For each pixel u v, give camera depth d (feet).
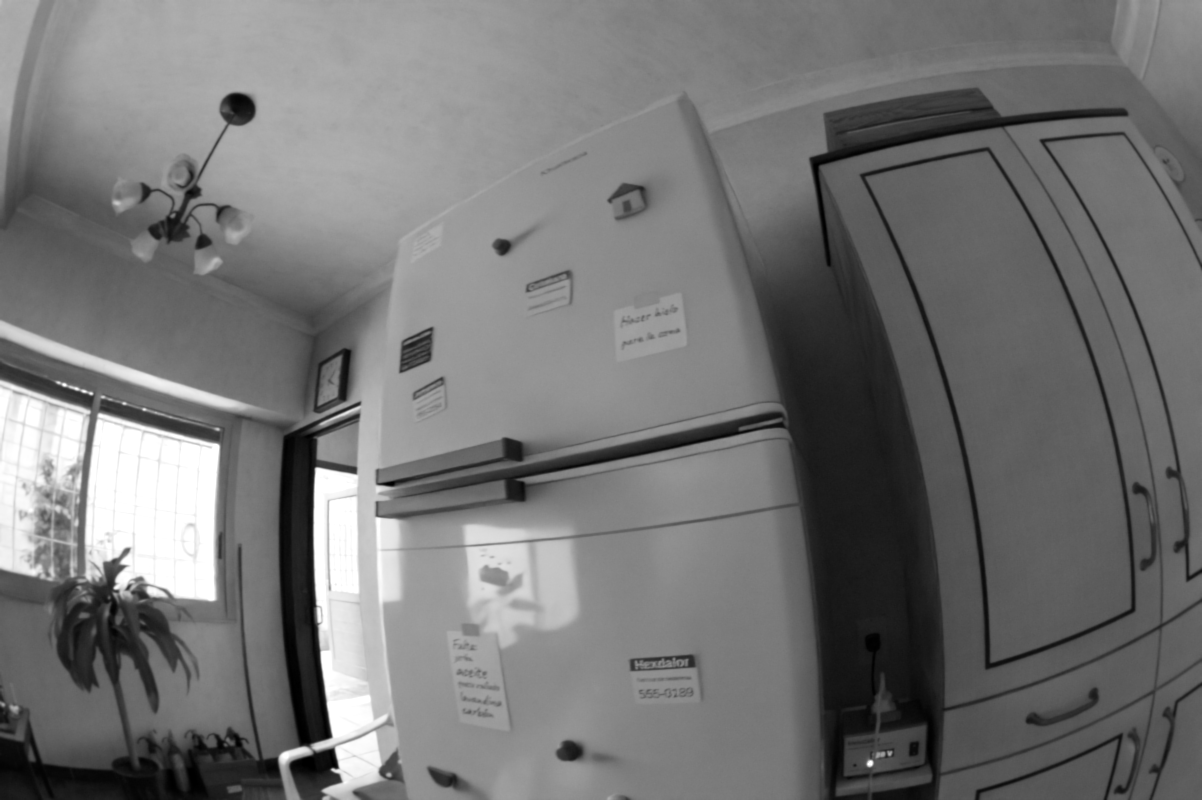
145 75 2.243
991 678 1.478
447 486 2.303
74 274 3.472
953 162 2.102
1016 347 1.789
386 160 4.733
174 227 2.685
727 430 1.703
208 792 3.442
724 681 1.356
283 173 4.439
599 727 1.502
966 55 3.175
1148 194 1.285
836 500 3.319
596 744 1.487
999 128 1.947
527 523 1.863
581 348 1.940
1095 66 2.259
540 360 2.028
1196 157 1.410
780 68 3.952
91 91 1.887
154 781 2.447
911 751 1.642
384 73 3.576
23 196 2.170
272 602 6.637
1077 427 1.534
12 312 2.393
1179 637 0.817
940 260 2.078
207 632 5.266
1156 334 1.274
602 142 2.207
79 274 3.563
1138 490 1.223
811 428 3.545
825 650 1.744
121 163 3.063
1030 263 1.792
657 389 1.733
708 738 1.318
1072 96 2.525
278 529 7.214
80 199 3.084
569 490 1.807
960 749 1.428
